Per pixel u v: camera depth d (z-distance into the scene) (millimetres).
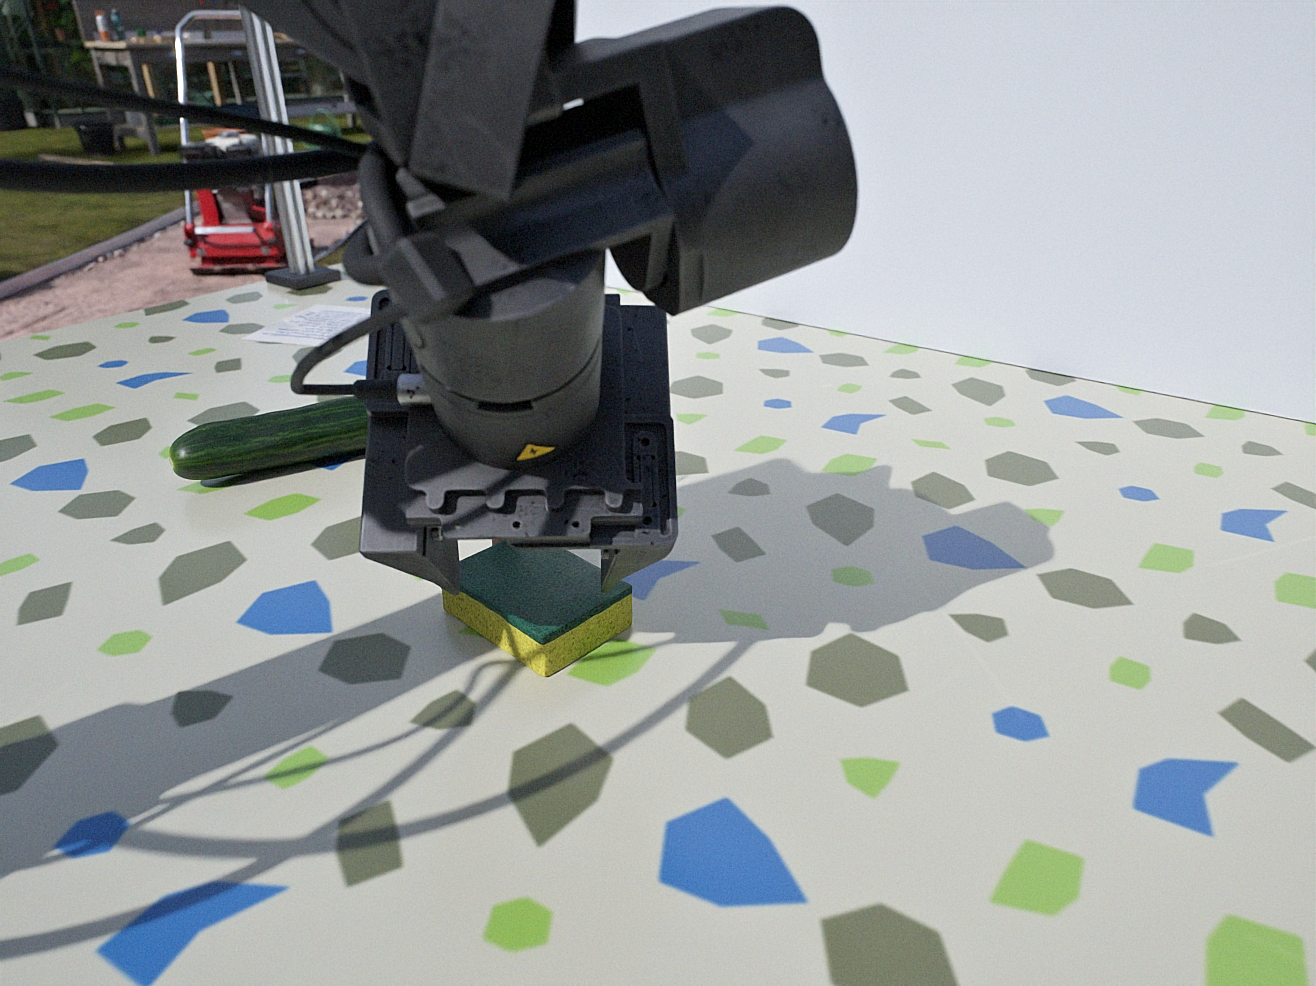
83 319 3578
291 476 581
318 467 593
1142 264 682
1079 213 694
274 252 4139
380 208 196
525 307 206
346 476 581
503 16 169
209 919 294
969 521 528
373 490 320
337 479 578
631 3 851
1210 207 643
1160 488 565
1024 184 710
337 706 385
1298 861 314
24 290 3963
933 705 385
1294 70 588
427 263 193
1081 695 391
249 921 293
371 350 330
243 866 312
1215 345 674
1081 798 339
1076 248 705
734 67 217
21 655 417
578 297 214
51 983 274
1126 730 372
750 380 737
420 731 372
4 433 643
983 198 732
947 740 367
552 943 286
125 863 313
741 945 285
